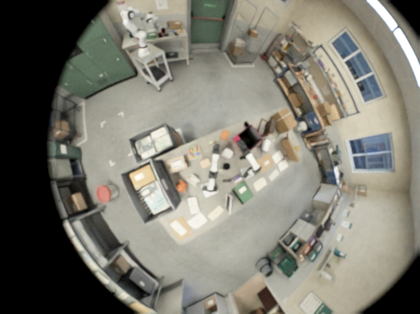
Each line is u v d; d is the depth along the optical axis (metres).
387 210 1.304
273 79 3.282
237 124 1.493
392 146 1.435
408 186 1.098
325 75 2.064
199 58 2.168
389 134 1.479
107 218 0.792
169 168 0.940
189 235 0.930
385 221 1.154
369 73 1.372
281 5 1.423
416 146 0.774
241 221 1.974
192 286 1.095
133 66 1.239
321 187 3.319
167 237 1.268
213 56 2.370
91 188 0.741
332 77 2.045
